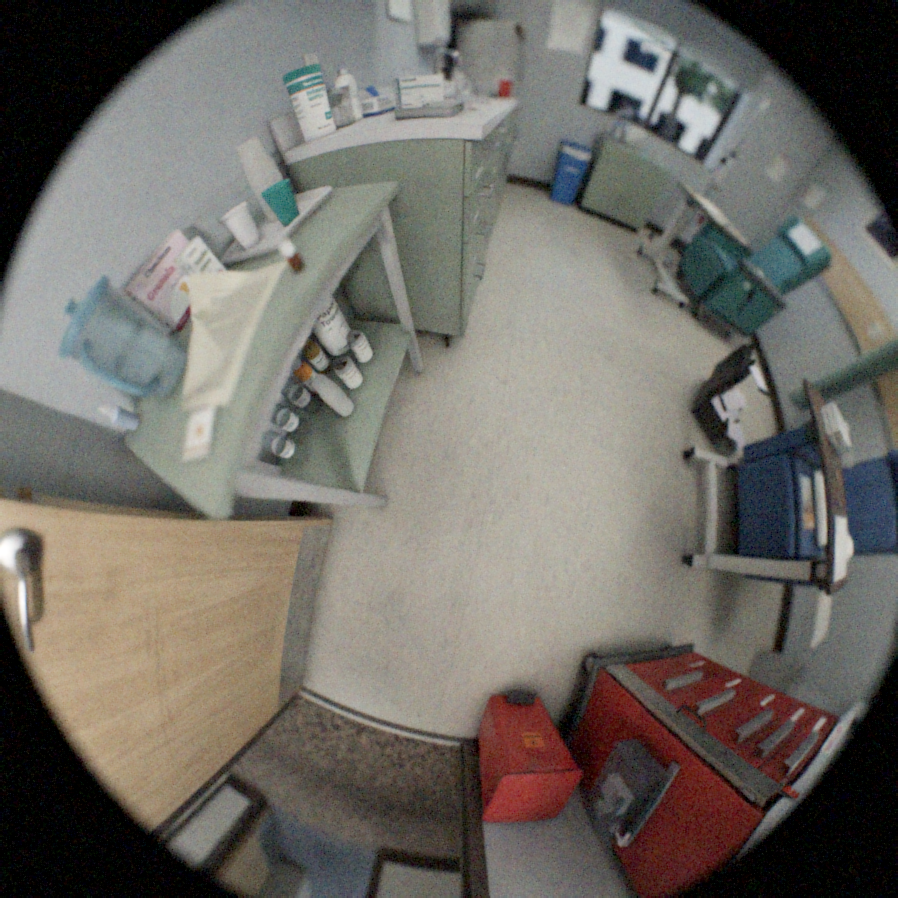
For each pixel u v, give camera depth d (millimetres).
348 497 603
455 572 897
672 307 1345
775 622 657
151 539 203
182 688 184
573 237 1508
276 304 259
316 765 557
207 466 197
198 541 311
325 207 342
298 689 670
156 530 215
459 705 728
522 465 1012
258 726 381
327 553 904
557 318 1234
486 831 237
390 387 773
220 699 276
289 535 644
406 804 508
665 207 1399
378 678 758
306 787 482
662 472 1001
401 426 1054
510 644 812
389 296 889
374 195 344
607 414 1080
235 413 215
